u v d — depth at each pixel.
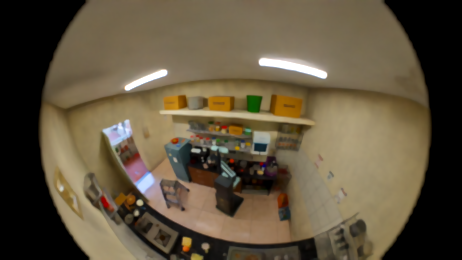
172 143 2.236
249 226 1.430
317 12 0.080
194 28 0.229
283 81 1.521
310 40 0.224
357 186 0.375
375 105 0.282
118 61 0.225
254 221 1.541
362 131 0.458
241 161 2.277
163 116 3.177
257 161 2.462
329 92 0.996
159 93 2.246
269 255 0.502
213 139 2.254
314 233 0.594
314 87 1.355
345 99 0.696
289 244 0.589
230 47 0.437
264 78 1.515
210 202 1.999
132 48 0.200
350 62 0.208
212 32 0.276
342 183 0.594
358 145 0.496
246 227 1.410
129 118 1.749
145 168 2.597
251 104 1.624
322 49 0.246
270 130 2.112
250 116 1.604
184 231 0.775
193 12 0.143
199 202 1.951
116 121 1.333
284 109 1.486
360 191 0.315
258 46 0.402
